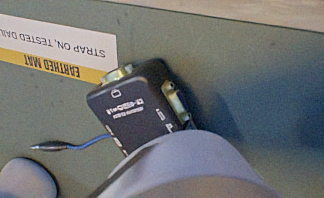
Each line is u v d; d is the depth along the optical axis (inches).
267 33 6.69
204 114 8.51
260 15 6.67
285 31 6.53
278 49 6.78
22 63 10.38
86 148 11.49
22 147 13.27
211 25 7.10
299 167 8.20
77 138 11.39
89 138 11.10
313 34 6.34
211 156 4.14
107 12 8.02
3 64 10.82
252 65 7.21
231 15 6.91
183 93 8.42
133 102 7.78
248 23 6.75
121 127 8.44
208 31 7.20
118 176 4.20
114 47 8.51
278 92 7.31
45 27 9.12
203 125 8.73
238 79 7.55
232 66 7.43
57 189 14.00
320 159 7.82
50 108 11.08
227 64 7.45
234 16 6.90
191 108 8.58
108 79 8.17
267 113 7.72
